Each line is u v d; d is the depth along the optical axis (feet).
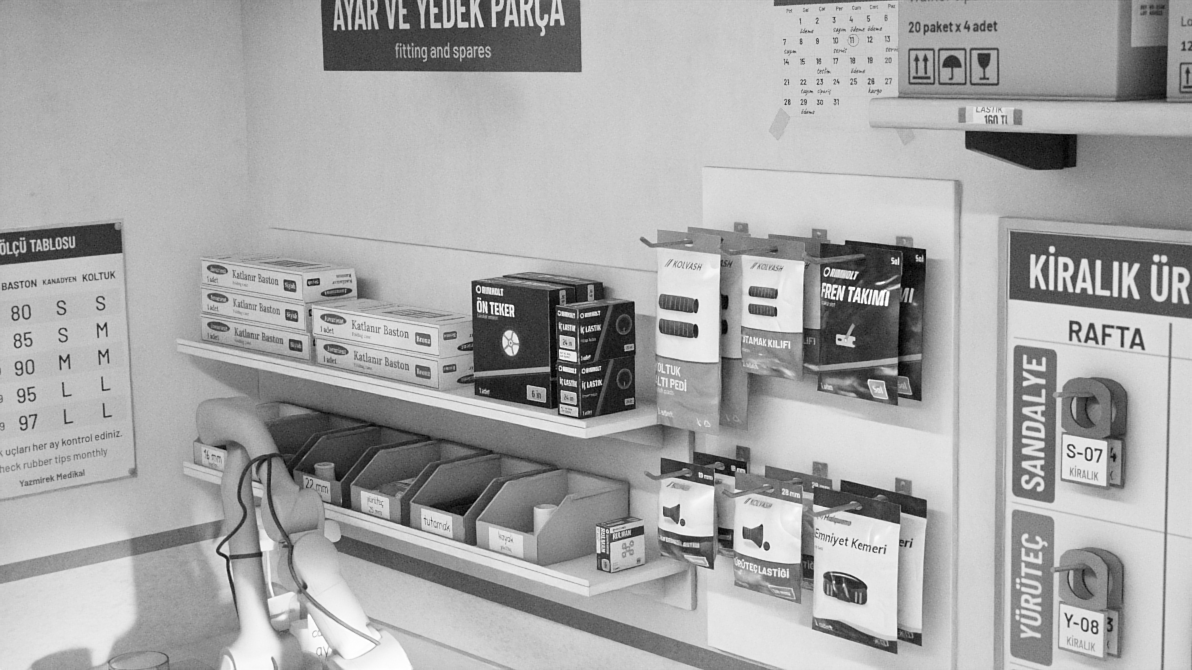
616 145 8.578
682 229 8.329
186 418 10.750
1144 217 6.642
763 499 7.656
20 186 9.974
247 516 9.312
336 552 8.795
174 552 10.782
